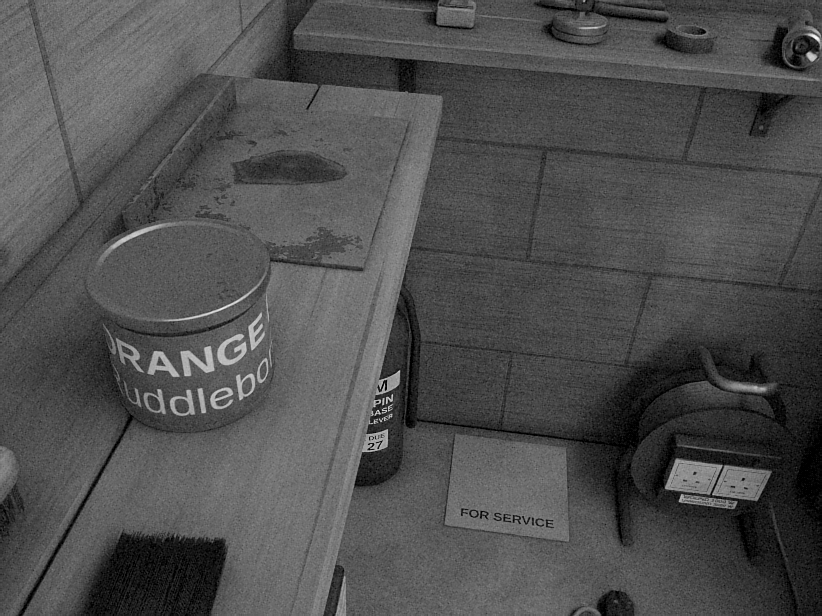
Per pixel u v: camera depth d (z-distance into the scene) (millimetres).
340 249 595
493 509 1544
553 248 1415
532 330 1536
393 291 565
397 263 591
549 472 1625
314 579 379
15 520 396
